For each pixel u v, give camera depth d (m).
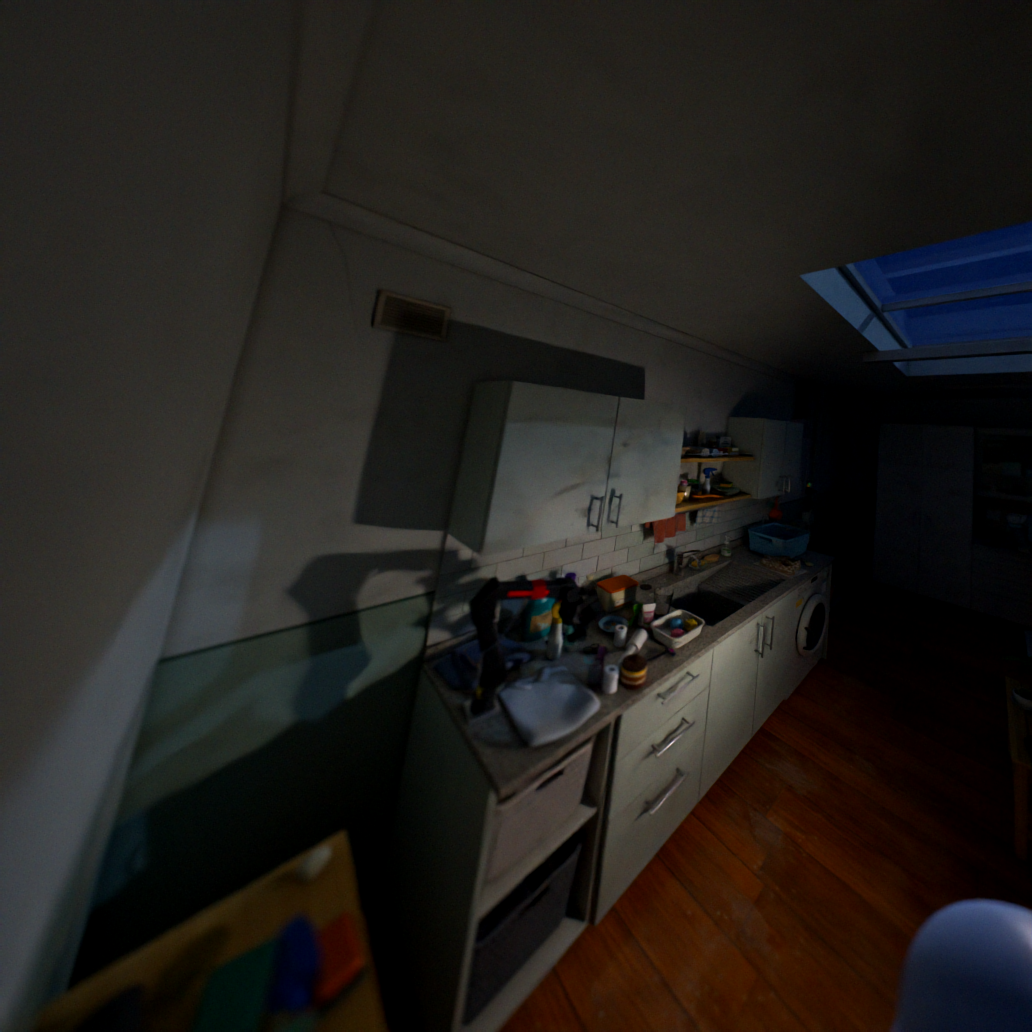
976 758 1.779
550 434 1.218
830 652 2.581
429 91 0.645
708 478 2.252
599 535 1.743
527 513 1.160
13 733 0.200
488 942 0.858
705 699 1.425
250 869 0.931
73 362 0.164
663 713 1.240
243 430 0.914
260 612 0.939
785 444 2.631
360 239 1.079
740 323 1.871
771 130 0.677
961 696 2.218
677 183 0.841
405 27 0.540
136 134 0.168
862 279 1.788
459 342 1.284
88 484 0.214
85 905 0.666
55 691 0.246
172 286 0.272
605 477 1.395
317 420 1.015
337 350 1.044
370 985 0.522
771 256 1.151
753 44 0.530
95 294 0.168
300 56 0.553
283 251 0.962
